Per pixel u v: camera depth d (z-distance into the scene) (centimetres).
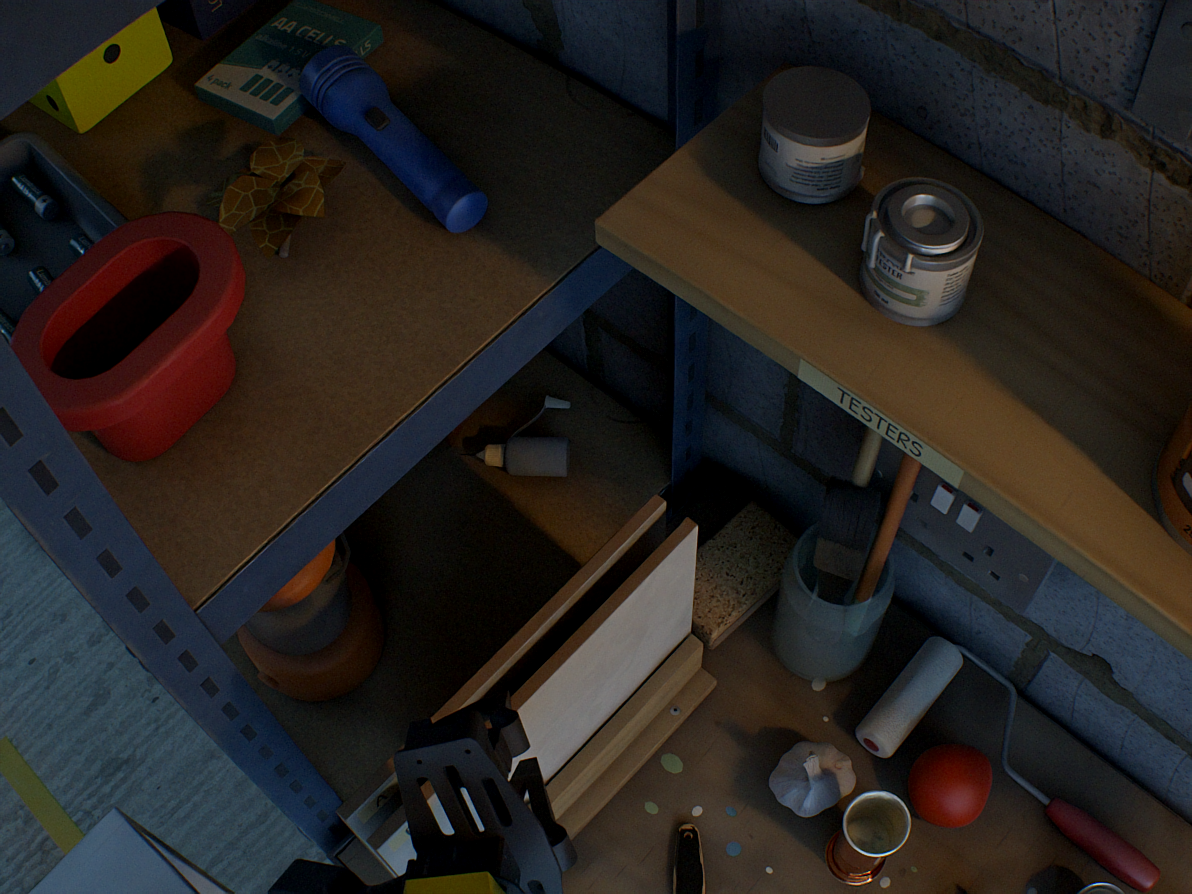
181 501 65.8
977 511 76.1
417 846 60.6
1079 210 58.4
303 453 66.9
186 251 63.9
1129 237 57.0
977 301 57.2
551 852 60.3
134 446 65.1
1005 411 54.0
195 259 63.7
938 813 86.0
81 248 73.6
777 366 89.8
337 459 66.5
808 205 60.8
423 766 58.5
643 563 77.7
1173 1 45.3
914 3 57.0
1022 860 87.1
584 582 77.3
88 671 197.2
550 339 74.9
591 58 79.7
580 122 78.6
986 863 87.3
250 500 65.5
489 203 75.4
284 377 69.6
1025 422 53.6
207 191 77.7
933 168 61.8
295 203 72.1
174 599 59.7
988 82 57.1
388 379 69.0
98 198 74.1
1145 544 50.1
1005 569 78.8
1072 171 57.0
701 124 73.0
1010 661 93.5
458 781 60.5
